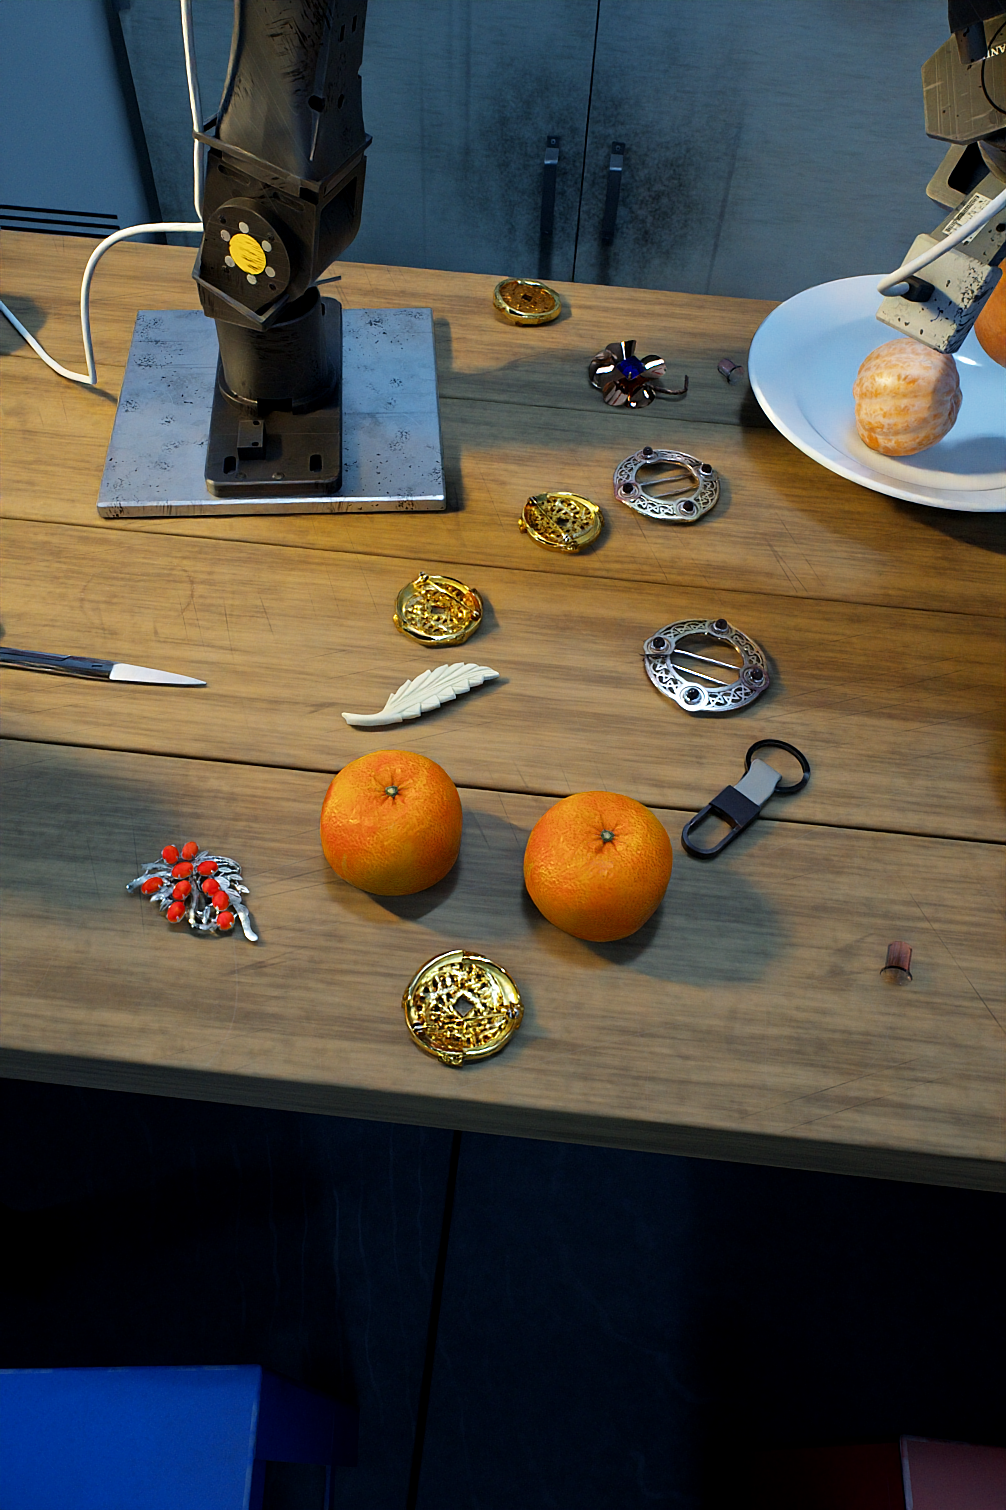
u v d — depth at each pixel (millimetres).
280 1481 955
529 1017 446
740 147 1532
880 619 590
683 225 1627
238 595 582
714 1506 928
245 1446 590
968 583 610
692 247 1652
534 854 450
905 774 528
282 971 454
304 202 531
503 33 1449
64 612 570
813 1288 1065
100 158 1738
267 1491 950
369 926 468
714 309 767
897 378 614
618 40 1442
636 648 571
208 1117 1141
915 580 610
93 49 1610
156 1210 1084
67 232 1843
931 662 573
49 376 691
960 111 402
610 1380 1011
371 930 467
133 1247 1063
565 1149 1135
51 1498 573
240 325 591
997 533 636
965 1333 1046
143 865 476
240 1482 580
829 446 634
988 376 705
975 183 505
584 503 632
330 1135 1135
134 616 570
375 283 770
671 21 1418
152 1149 1119
